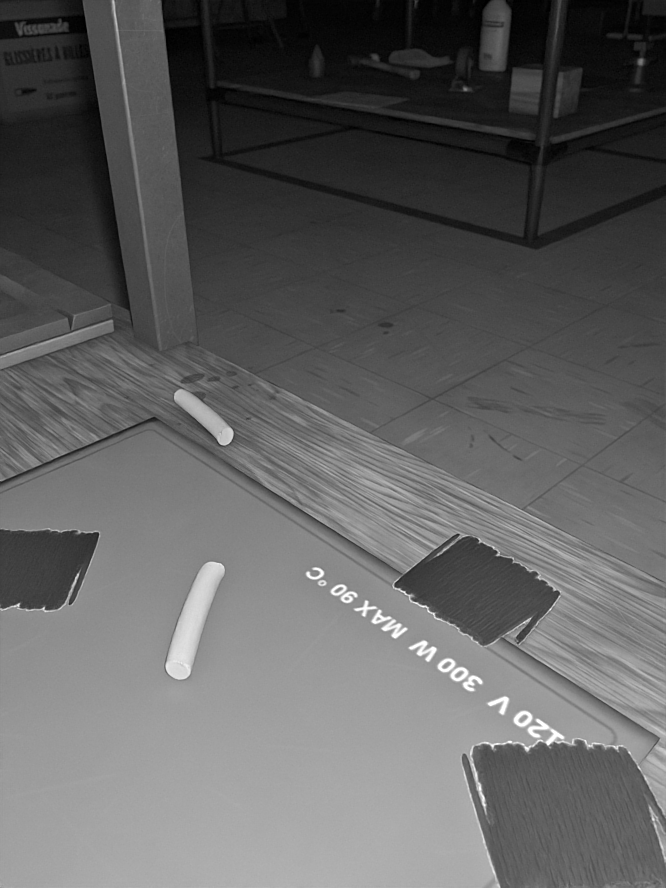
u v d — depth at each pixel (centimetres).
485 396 108.7
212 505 47.8
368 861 29.3
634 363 116.8
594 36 497.5
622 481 91.5
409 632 38.9
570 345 122.1
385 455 52.6
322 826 30.4
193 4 441.3
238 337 125.4
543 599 40.9
